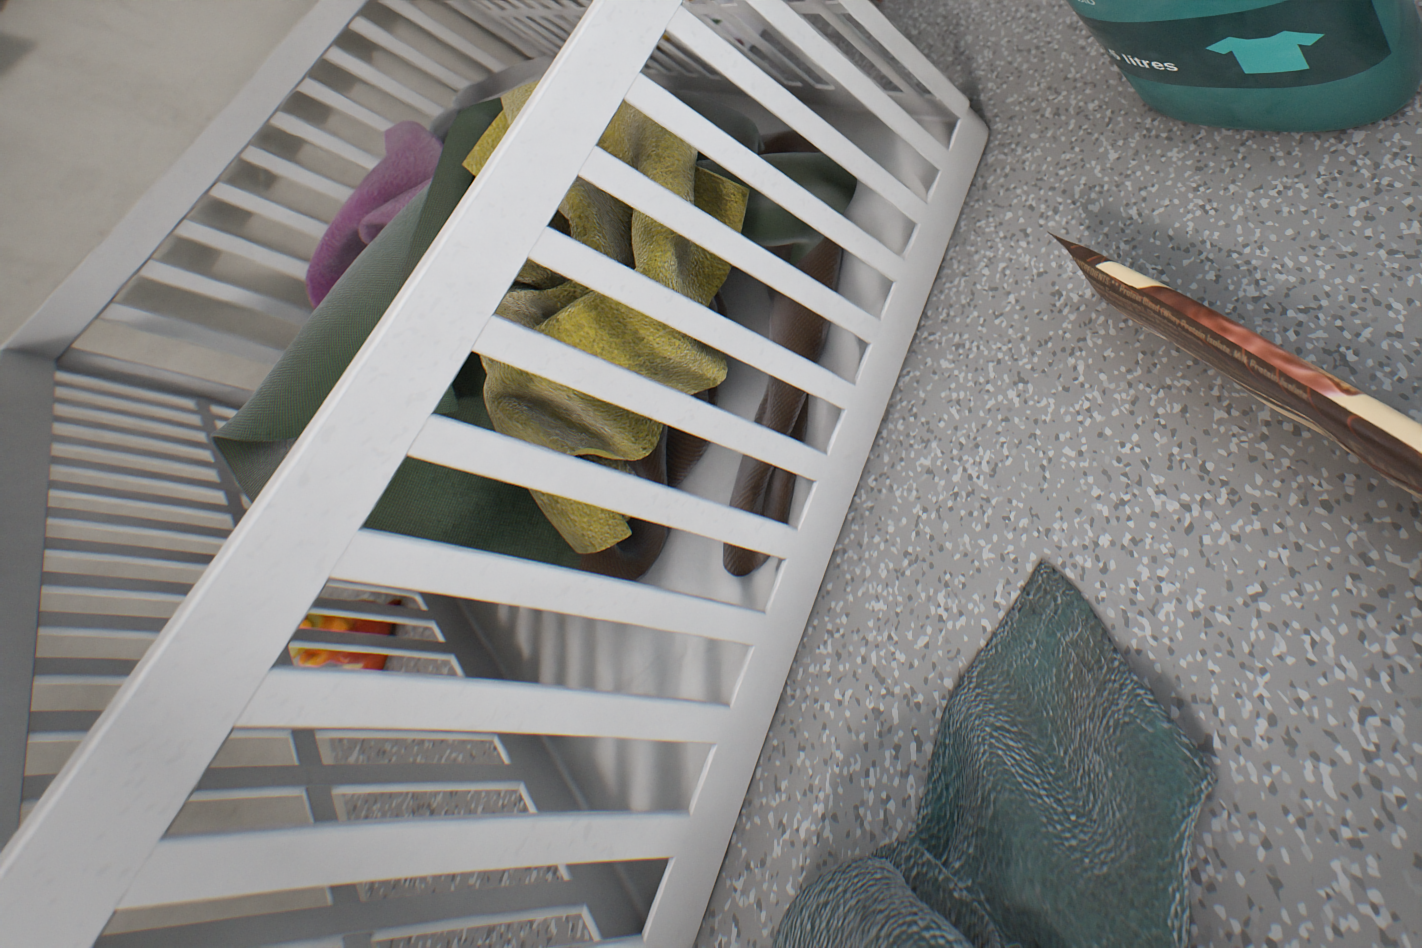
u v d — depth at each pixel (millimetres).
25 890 191
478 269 255
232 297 620
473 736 375
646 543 412
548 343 271
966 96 483
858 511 367
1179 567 284
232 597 213
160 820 206
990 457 346
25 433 448
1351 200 320
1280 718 250
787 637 341
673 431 432
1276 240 328
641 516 294
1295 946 227
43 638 606
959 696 296
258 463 349
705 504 313
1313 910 228
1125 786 247
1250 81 324
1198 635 271
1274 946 229
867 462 379
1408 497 260
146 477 464
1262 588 268
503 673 428
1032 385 353
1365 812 231
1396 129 326
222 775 295
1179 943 227
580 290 319
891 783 300
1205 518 288
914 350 400
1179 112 372
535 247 268
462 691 251
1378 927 221
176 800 207
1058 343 357
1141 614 283
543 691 269
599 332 307
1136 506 302
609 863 339
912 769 298
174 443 519
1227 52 313
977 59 496
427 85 763
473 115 420
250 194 628
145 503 439
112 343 620
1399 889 222
